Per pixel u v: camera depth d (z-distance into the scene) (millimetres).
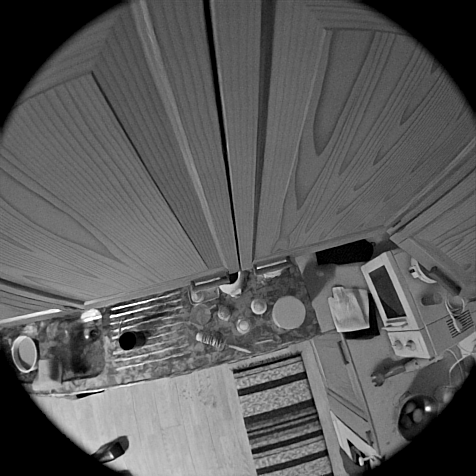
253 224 421
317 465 1483
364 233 679
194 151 227
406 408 853
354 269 1166
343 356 1070
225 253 523
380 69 185
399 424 840
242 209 358
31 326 1178
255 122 213
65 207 245
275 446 1558
